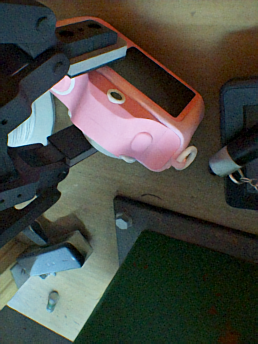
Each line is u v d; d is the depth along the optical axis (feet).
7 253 1.270
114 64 0.496
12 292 1.263
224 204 0.710
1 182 0.436
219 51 0.537
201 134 0.640
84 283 1.258
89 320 0.619
